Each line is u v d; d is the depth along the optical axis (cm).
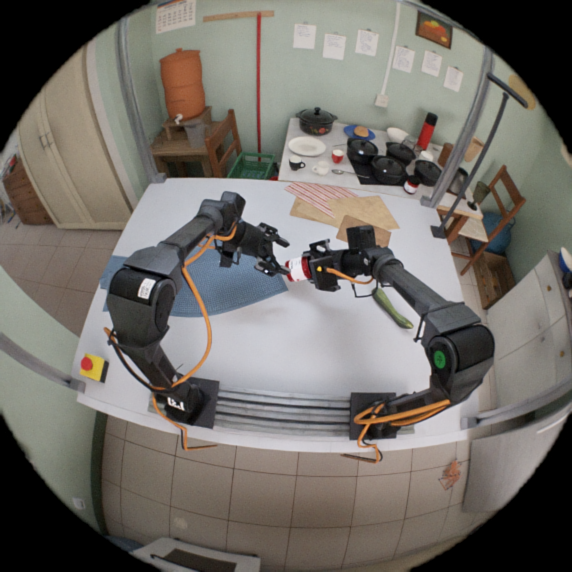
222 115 159.9
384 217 104.3
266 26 103.7
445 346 29.3
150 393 66.8
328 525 105.4
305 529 104.2
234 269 88.4
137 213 101.2
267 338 77.4
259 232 65.7
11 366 58.0
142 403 65.1
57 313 160.0
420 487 114.8
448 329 30.7
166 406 55.0
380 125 155.2
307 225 99.8
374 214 104.8
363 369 73.5
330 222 100.7
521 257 169.4
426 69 111.4
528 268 159.8
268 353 75.1
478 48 76.0
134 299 32.2
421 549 85.0
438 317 32.8
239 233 63.1
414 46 99.9
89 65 73.9
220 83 138.9
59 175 140.3
